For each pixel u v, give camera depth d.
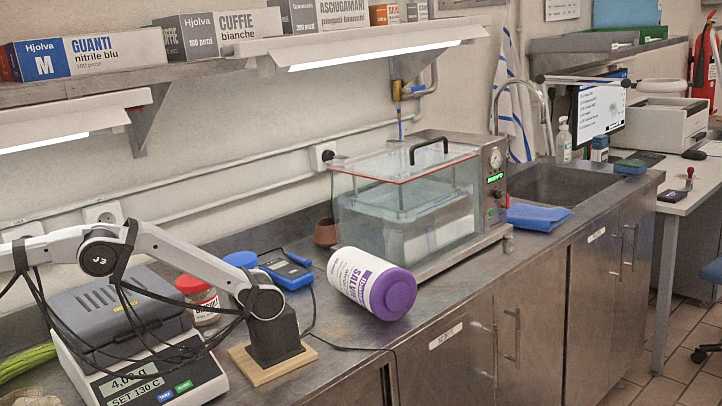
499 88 1.897
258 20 1.091
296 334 1.012
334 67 1.578
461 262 1.339
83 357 0.750
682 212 1.912
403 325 1.091
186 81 1.292
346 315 1.150
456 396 1.252
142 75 0.931
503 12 2.068
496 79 2.042
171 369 0.803
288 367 0.974
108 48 0.912
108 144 1.198
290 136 1.519
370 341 1.048
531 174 2.074
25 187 1.102
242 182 1.429
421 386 1.154
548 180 2.083
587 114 2.363
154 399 0.862
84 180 1.177
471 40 1.371
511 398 1.434
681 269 2.635
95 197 1.181
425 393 1.168
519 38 2.149
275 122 1.478
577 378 1.706
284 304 0.960
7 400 0.941
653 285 2.766
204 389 0.899
